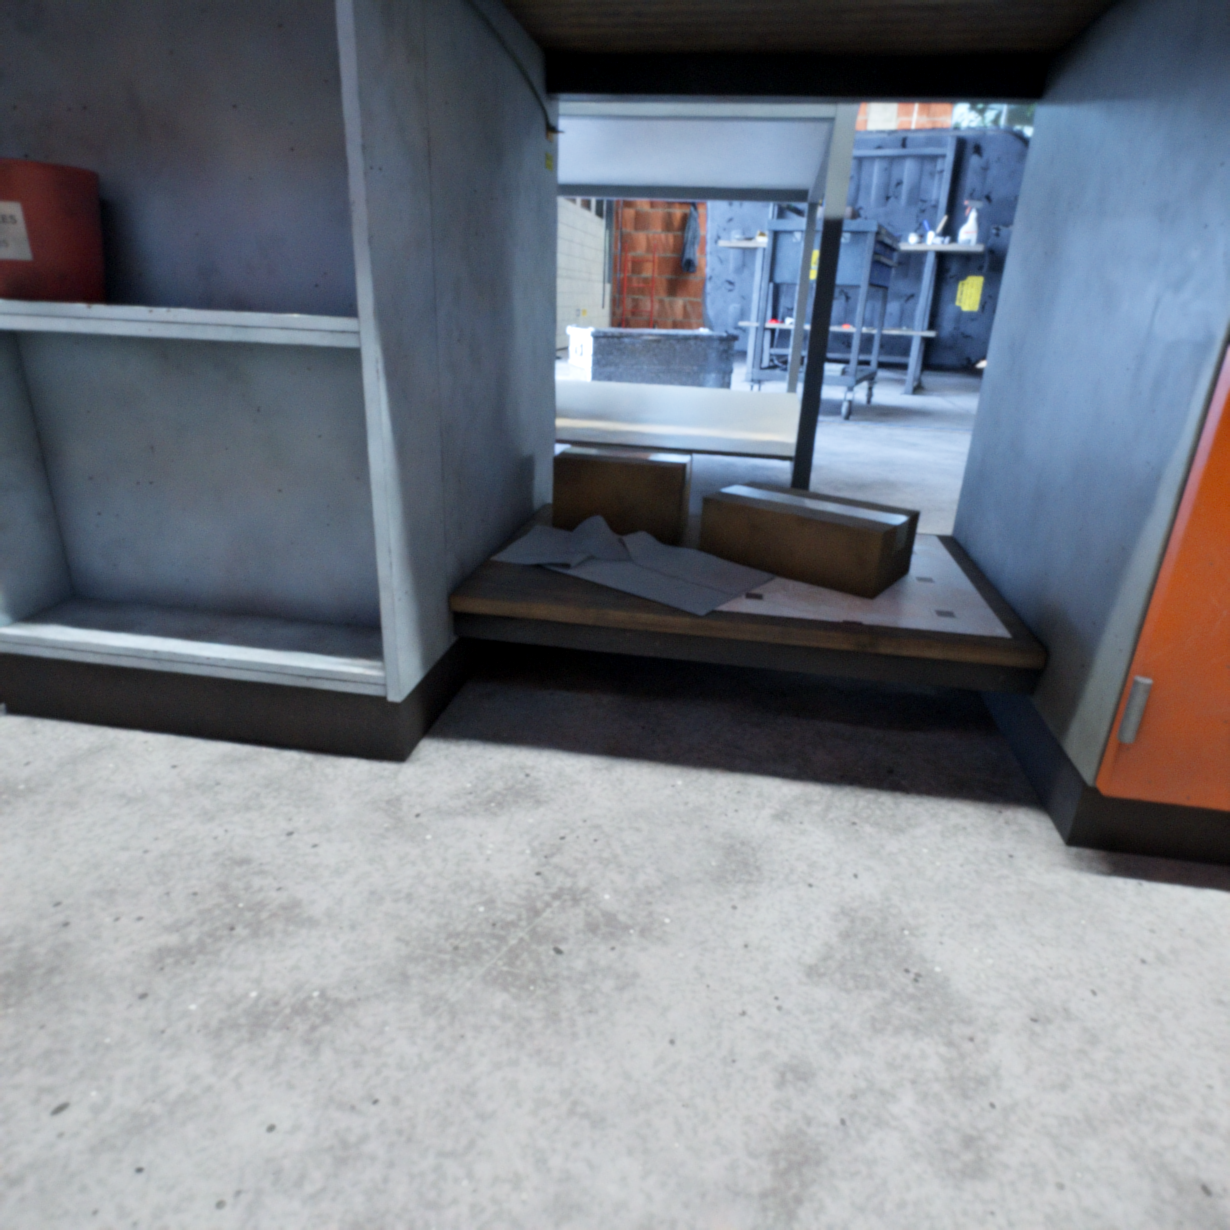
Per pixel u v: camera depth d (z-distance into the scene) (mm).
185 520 1005
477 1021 603
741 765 951
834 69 1128
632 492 1203
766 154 1917
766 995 637
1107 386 814
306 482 961
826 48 1095
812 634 928
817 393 1508
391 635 845
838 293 5407
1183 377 673
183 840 783
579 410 2081
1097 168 892
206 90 821
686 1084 562
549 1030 598
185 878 734
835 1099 556
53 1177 487
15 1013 593
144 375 944
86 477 1006
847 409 3779
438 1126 526
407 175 766
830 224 1405
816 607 990
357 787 877
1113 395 799
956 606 1014
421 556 891
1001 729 1051
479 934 685
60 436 991
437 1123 528
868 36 1039
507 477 1189
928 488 2464
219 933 674
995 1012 631
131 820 808
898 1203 493
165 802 838
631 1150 517
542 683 1129
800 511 1068
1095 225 883
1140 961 687
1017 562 1023
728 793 896
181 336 765
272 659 891
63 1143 506
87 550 1045
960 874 783
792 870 778
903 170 4901
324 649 949
